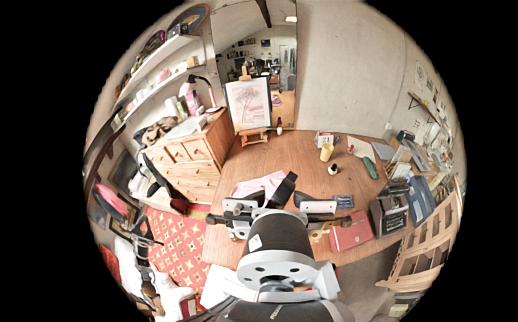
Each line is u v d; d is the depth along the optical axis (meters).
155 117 0.730
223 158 0.807
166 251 0.878
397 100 0.546
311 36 0.372
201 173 0.794
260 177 0.672
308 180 0.648
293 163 0.729
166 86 0.532
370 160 0.681
